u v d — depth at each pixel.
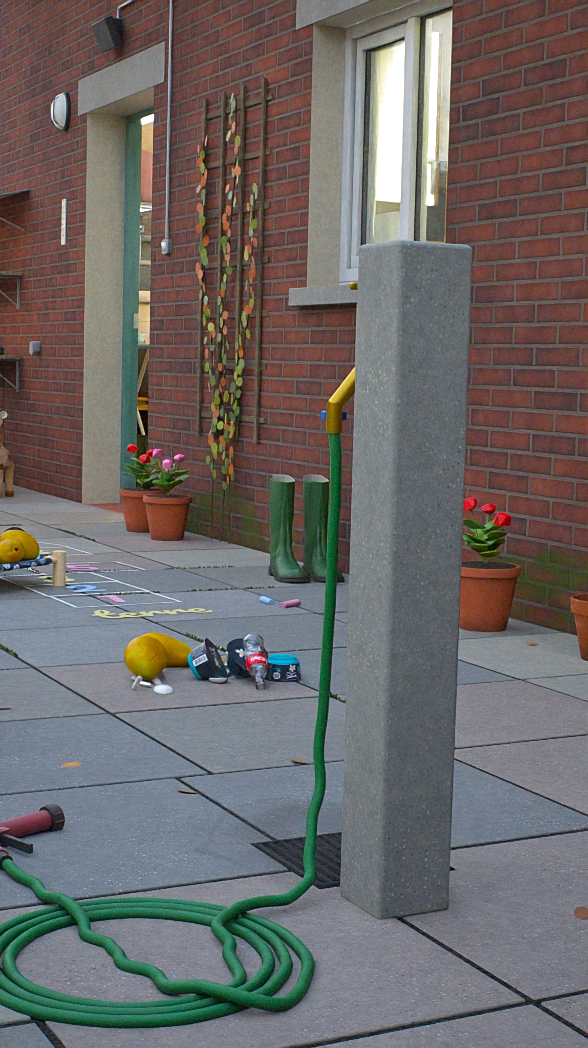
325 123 6.103
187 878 2.361
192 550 6.524
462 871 2.430
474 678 3.962
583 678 3.990
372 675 2.200
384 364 2.150
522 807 2.794
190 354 7.178
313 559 5.774
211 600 5.150
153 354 7.580
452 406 2.169
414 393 2.139
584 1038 1.821
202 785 2.890
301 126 6.146
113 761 3.045
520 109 4.837
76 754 3.091
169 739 3.241
